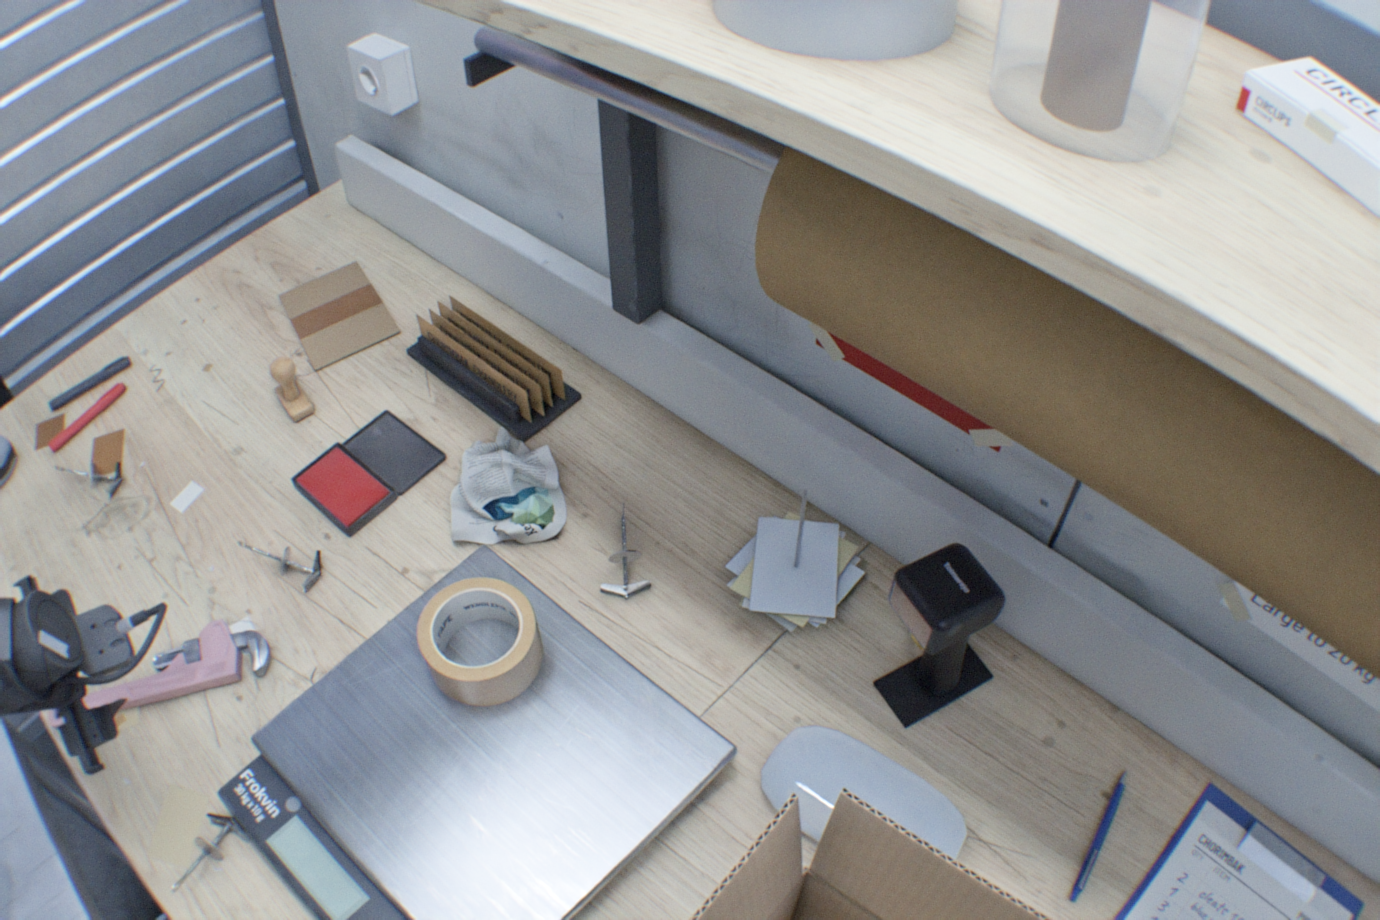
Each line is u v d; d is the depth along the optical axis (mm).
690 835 826
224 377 1190
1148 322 346
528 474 1044
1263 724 757
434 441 1117
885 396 962
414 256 1335
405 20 1128
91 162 1281
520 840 772
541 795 799
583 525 1041
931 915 536
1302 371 307
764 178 895
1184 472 426
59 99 1176
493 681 823
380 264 1326
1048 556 877
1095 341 436
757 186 908
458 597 873
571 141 1057
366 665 876
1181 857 783
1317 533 388
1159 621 828
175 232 1480
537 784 805
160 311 1281
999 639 948
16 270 1261
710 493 1067
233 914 758
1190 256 345
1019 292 453
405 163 1347
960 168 377
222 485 1076
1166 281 335
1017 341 460
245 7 1348
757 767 868
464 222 1209
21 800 906
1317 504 384
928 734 885
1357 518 373
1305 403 313
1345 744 762
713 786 856
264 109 1494
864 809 512
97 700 873
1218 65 461
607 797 799
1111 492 477
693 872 804
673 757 822
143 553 1012
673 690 919
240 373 1194
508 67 755
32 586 697
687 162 953
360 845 763
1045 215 358
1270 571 417
